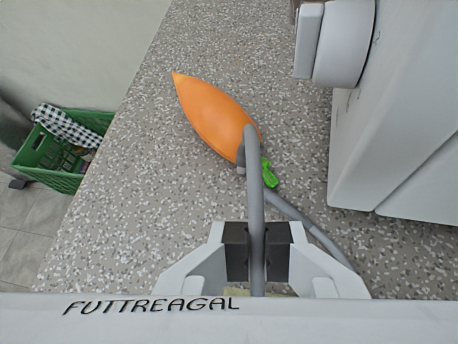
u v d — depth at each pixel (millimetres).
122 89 1003
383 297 163
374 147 109
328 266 75
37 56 930
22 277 1142
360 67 116
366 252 176
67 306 56
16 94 1186
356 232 182
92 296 59
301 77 145
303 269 83
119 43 804
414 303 54
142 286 184
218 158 224
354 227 184
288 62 265
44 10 749
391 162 116
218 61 279
